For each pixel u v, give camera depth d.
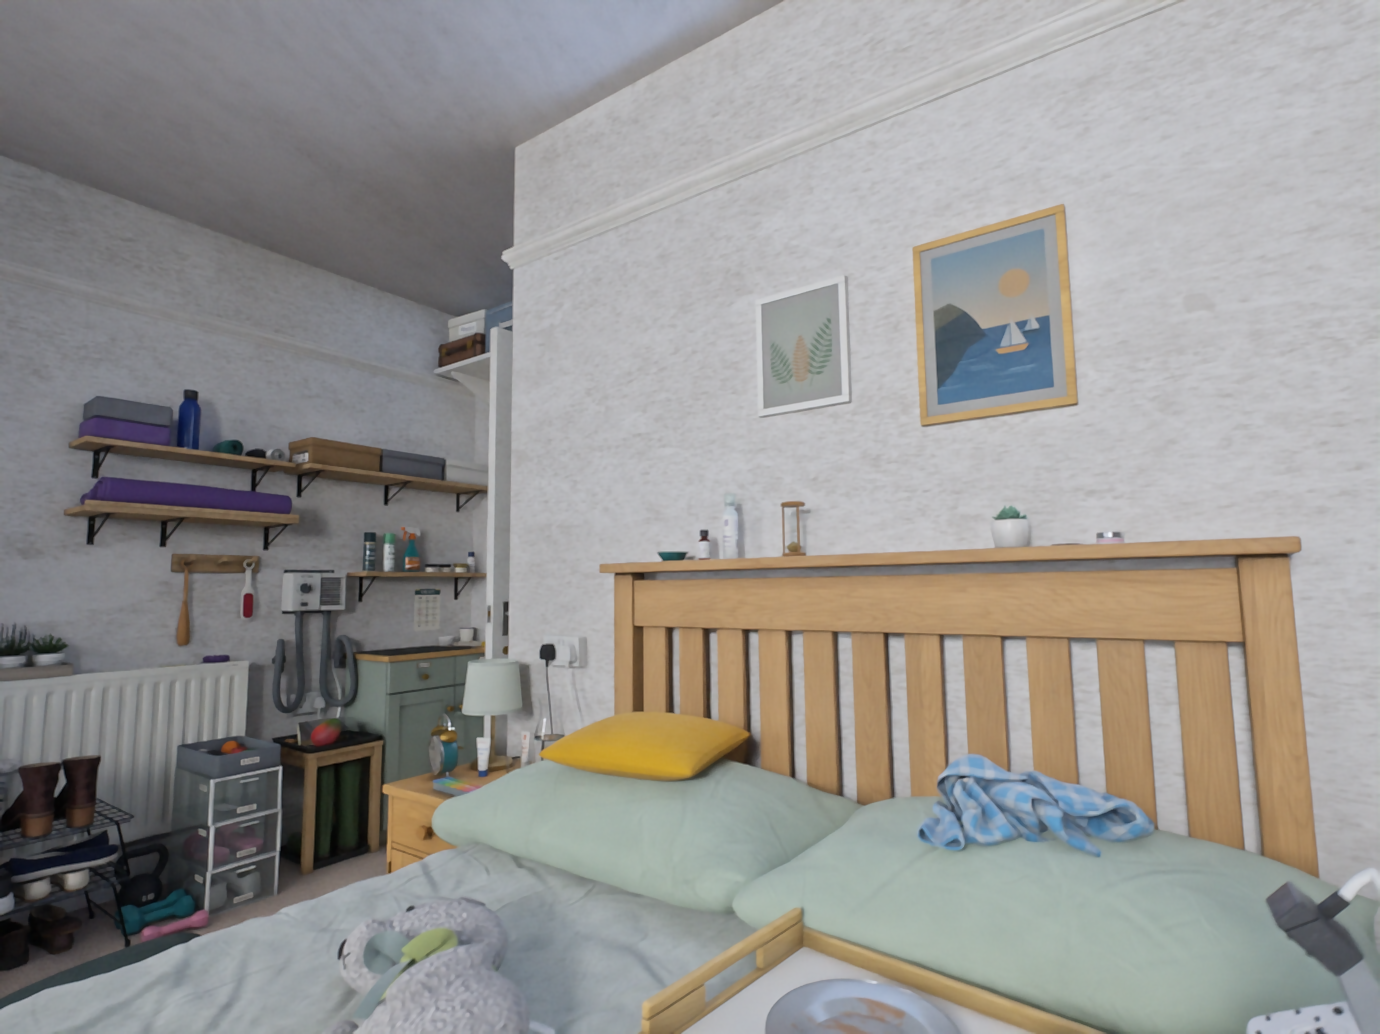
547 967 0.978
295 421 3.177
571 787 1.369
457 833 1.433
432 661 3.237
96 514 2.495
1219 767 1.158
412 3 1.828
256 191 2.675
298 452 3.072
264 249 3.119
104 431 2.473
